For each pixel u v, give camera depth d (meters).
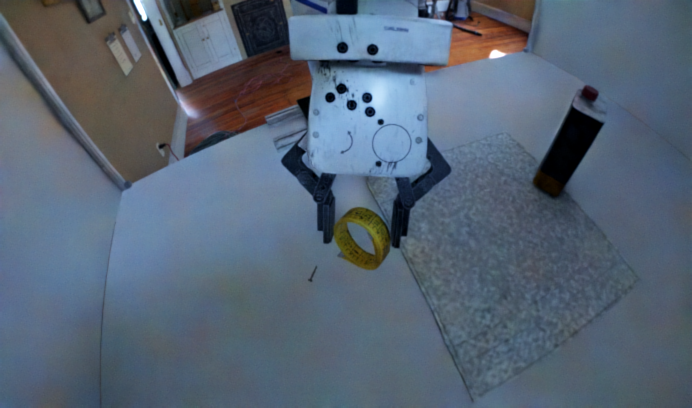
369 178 0.587
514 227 0.468
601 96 0.723
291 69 3.036
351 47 0.140
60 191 0.432
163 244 0.546
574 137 0.398
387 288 0.437
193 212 0.596
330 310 0.425
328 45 0.140
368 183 0.579
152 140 1.718
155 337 0.412
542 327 0.351
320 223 0.260
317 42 0.139
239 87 2.945
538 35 0.879
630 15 0.515
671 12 0.401
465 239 0.469
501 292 0.399
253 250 0.513
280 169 0.646
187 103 2.944
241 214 0.573
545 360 0.323
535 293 0.387
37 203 0.358
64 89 0.841
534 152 0.587
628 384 0.262
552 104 0.705
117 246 0.559
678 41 0.419
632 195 0.469
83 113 0.968
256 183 0.627
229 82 3.099
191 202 0.617
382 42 0.137
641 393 0.247
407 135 0.213
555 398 0.285
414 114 0.207
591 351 0.311
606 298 0.351
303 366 0.372
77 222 0.464
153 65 2.084
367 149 0.219
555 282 0.390
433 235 0.483
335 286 0.450
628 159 0.536
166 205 0.624
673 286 0.328
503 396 0.306
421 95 0.203
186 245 0.538
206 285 0.474
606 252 0.401
